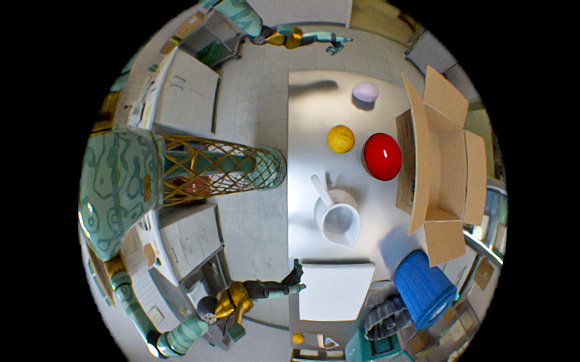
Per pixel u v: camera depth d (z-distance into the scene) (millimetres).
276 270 1529
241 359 1162
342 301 402
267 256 1497
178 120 682
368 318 406
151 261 700
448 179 206
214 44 593
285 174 1185
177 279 787
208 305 164
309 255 415
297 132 327
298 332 563
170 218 914
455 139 133
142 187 149
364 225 357
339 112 290
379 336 379
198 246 1112
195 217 1079
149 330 81
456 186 171
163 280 861
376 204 334
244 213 1408
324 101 289
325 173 343
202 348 1108
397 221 331
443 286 150
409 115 186
